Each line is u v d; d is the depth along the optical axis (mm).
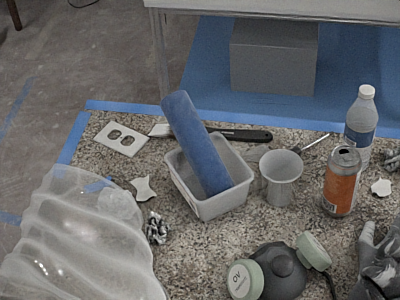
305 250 1109
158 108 1496
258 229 1243
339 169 1140
